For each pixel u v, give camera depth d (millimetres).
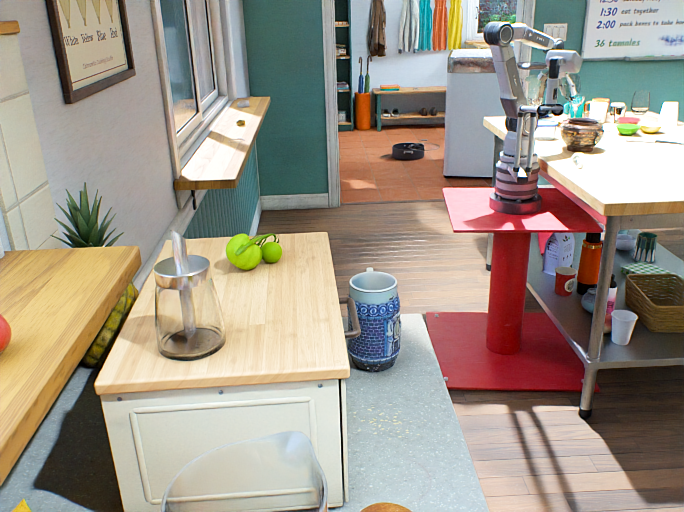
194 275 648
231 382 652
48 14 1105
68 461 830
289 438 692
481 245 3953
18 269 844
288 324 744
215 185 1998
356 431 871
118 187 1455
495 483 2040
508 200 2480
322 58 4338
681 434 2239
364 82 7449
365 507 741
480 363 2673
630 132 2788
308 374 655
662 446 2182
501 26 2176
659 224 2052
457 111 5144
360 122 7402
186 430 678
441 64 7406
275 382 657
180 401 663
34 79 1044
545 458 2142
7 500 768
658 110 4574
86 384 996
